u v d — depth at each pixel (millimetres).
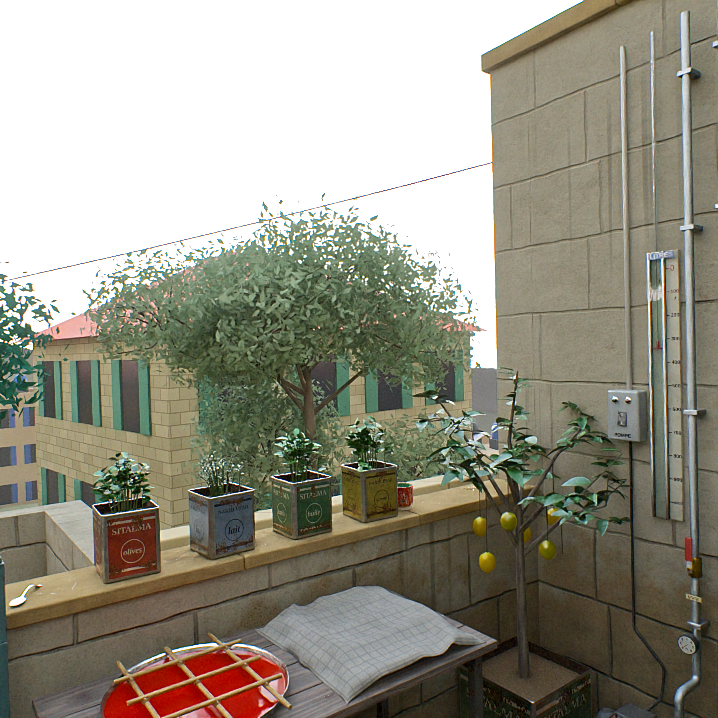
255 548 1870
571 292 2430
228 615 1776
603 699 2375
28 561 2362
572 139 2404
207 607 1738
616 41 2245
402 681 1491
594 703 2407
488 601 2422
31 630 1477
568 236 2433
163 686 1467
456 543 2319
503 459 1968
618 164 2254
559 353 2484
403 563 2165
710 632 2046
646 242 2179
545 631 2584
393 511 2166
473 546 2373
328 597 1904
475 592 2379
